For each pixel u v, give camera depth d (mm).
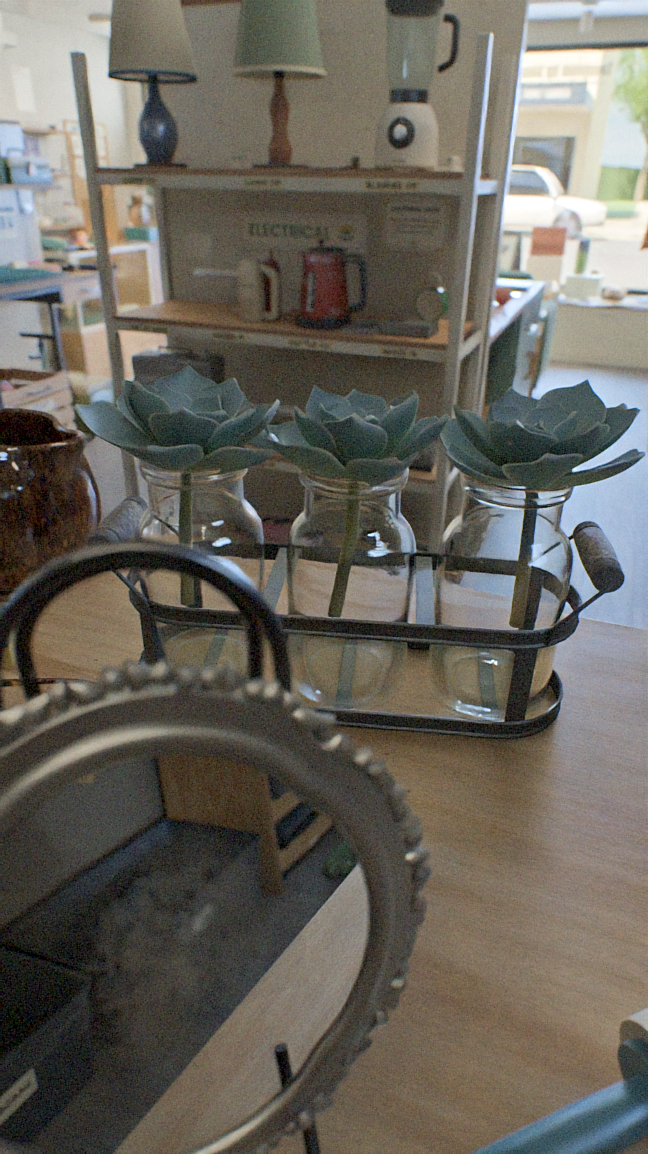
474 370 2371
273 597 481
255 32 1852
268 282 2261
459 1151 280
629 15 5433
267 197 2420
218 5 2215
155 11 1952
